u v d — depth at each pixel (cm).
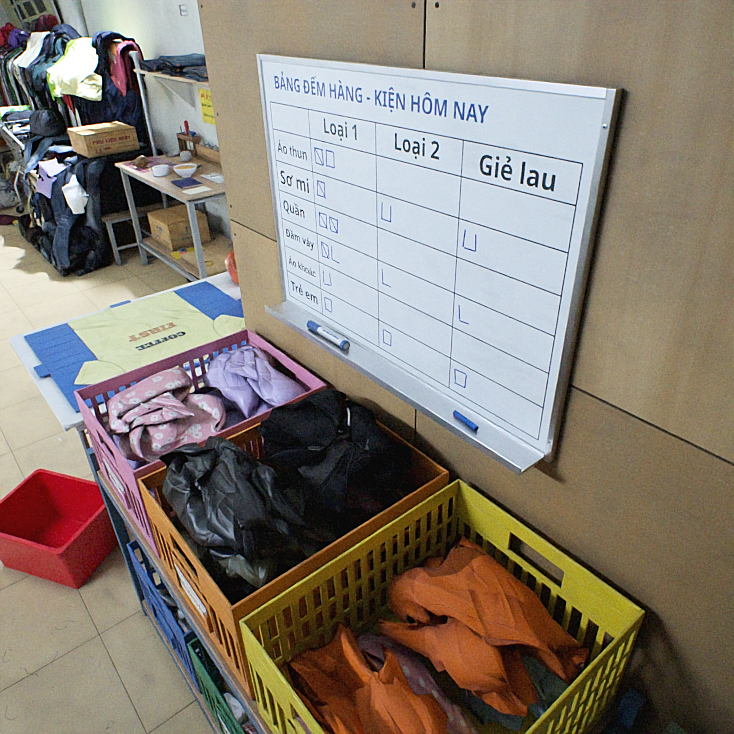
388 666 95.7
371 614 125.3
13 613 201.7
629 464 89.3
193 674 165.0
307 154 123.9
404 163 102.4
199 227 434.4
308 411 131.5
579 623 111.0
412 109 96.5
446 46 88.5
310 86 115.1
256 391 152.8
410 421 131.3
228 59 137.2
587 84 73.8
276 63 121.1
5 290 427.7
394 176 105.5
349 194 117.5
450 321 107.5
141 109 486.1
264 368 158.4
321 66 109.9
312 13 109.1
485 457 115.4
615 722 107.3
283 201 138.0
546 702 105.9
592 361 88.0
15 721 171.4
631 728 105.1
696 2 62.0
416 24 91.4
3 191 586.5
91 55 454.6
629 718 104.0
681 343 76.3
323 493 112.2
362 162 111.0
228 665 116.6
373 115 104.2
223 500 104.4
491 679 94.8
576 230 81.0
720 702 91.8
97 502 226.1
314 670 103.6
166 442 134.7
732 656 87.1
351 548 106.1
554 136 78.6
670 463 83.8
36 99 570.2
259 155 141.5
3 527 216.8
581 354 89.1
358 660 96.4
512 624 99.9
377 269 119.0
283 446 128.4
